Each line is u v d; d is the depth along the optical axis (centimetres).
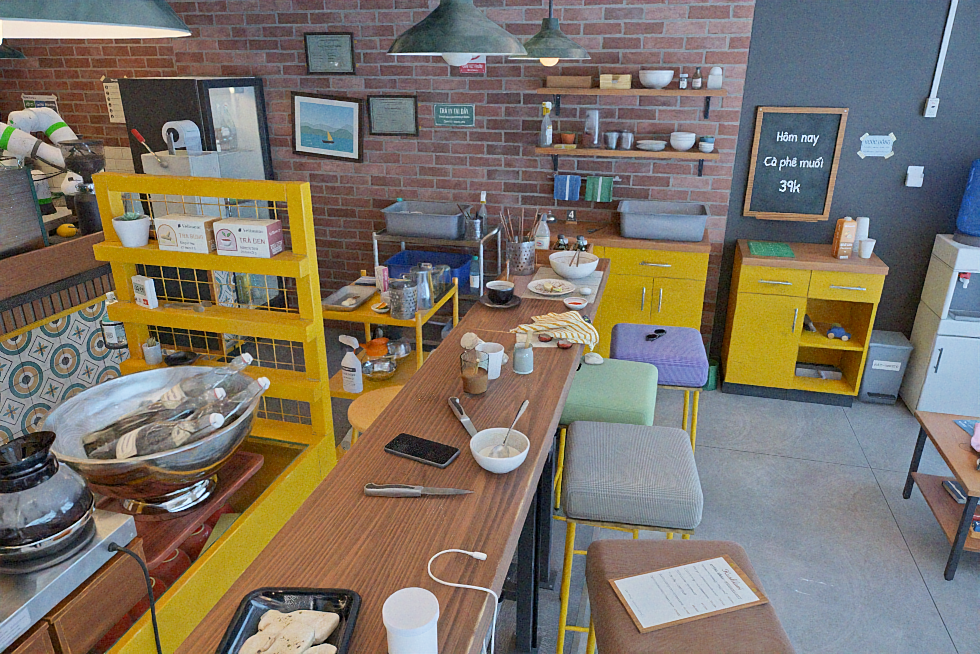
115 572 112.1
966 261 329.7
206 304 168.4
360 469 132.1
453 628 94.9
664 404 378.7
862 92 349.2
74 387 307.0
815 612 235.0
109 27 48.0
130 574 115.5
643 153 363.8
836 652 219.0
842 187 367.4
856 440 342.9
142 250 160.0
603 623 136.9
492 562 107.5
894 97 346.3
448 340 193.9
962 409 355.1
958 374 349.3
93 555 107.5
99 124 474.9
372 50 407.0
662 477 182.0
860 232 360.7
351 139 428.1
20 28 48.0
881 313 385.4
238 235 151.9
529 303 224.2
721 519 282.9
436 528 115.3
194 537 165.1
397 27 398.1
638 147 369.2
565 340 189.6
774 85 358.4
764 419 362.9
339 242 459.1
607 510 180.6
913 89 343.0
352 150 430.6
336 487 126.4
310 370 164.9
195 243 155.7
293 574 104.9
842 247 347.8
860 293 346.4
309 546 110.9
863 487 304.7
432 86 405.4
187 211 373.1
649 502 177.7
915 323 374.5
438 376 171.5
